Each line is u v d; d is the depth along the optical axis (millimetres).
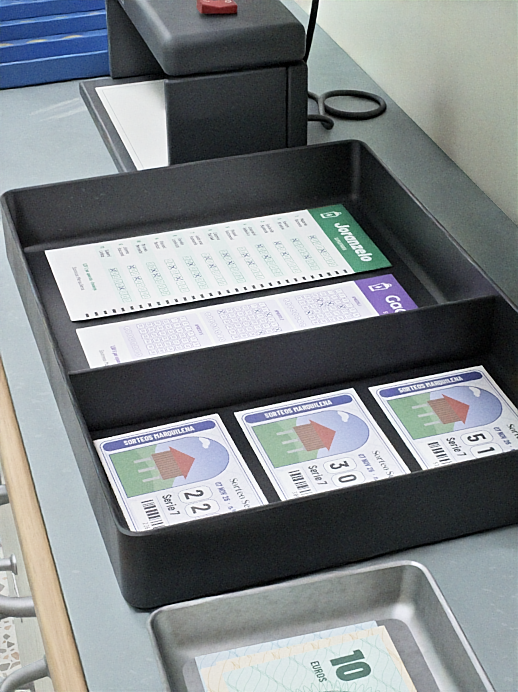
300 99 879
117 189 830
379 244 833
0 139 977
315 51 1118
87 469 613
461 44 901
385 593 565
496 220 867
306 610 558
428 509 592
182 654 546
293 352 687
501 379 710
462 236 849
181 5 884
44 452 667
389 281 794
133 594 567
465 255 739
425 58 964
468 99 905
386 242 835
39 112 1017
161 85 1027
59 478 650
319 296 781
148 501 628
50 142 972
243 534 565
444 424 676
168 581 566
